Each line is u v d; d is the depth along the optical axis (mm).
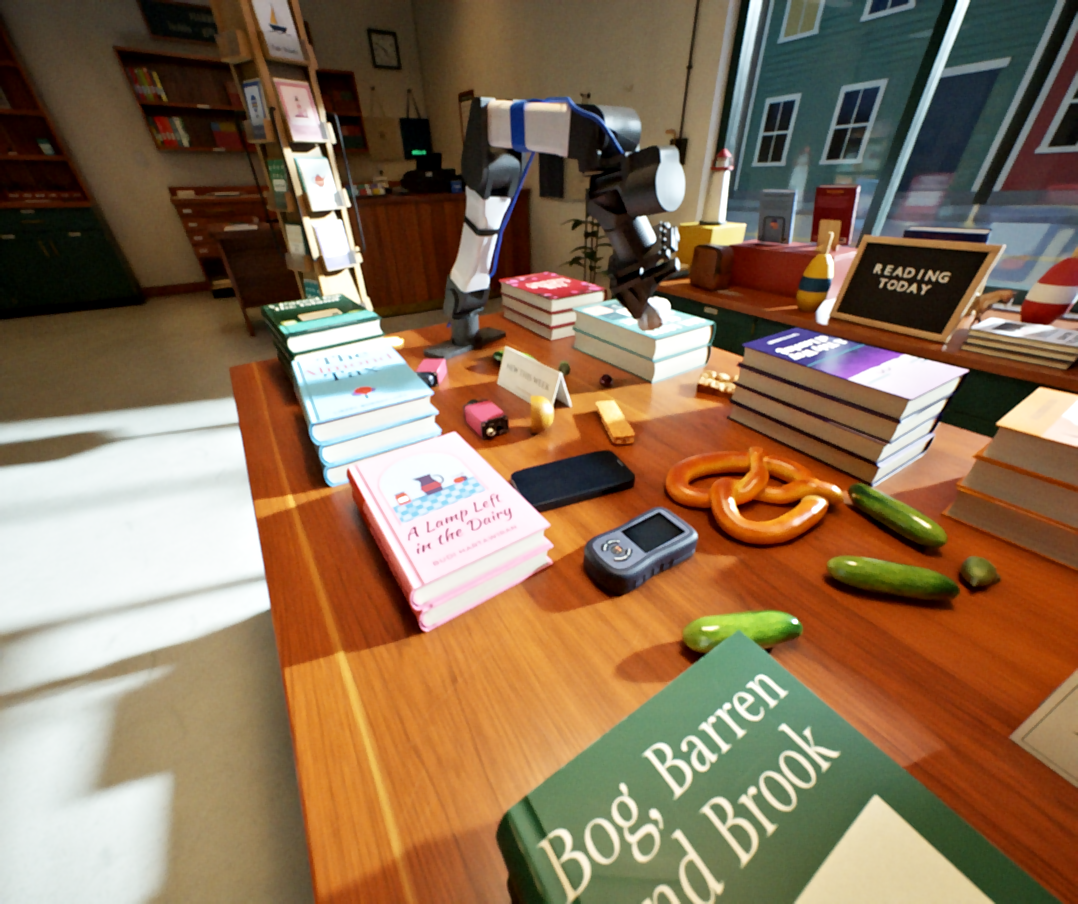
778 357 607
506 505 458
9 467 2043
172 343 3482
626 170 542
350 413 555
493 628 399
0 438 2268
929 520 459
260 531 513
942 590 397
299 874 844
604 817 187
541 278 1165
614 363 902
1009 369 1376
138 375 2939
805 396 597
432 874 262
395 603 424
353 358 715
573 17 3195
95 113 4108
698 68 2568
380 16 4855
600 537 454
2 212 3815
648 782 197
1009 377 1394
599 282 3804
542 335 1064
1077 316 1728
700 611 408
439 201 3677
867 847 179
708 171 2749
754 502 535
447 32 4566
